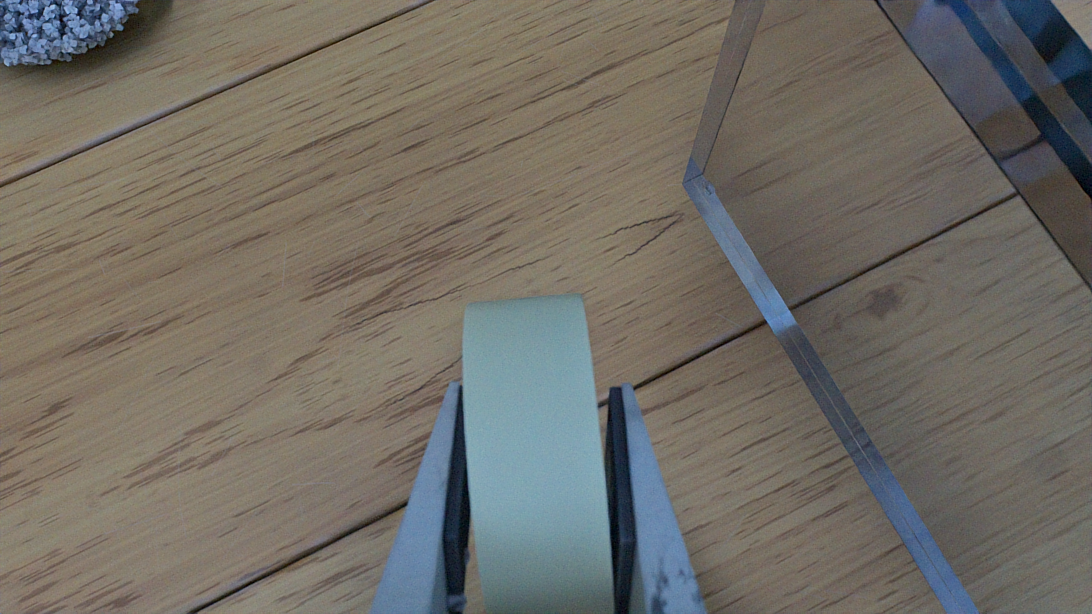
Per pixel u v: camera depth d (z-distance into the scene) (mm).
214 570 247
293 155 286
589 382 135
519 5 302
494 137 287
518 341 141
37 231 279
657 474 135
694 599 116
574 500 131
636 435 142
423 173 284
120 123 291
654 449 256
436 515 128
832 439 256
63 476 256
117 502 253
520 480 131
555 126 288
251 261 275
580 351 138
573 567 134
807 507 250
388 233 277
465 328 144
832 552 246
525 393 135
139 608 244
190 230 279
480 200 280
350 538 250
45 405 262
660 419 258
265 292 272
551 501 131
